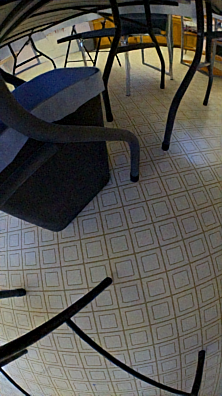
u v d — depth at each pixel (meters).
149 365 0.243
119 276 0.395
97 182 0.460
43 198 0.309
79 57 1.701
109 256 0.425
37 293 0.402
